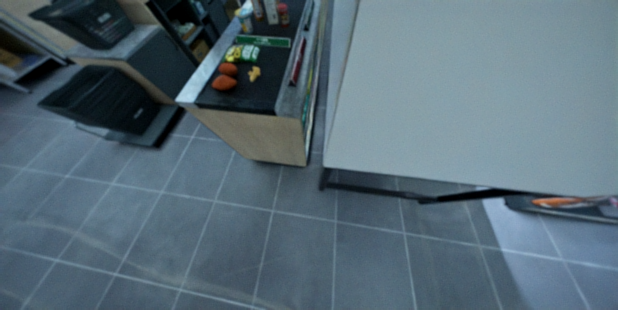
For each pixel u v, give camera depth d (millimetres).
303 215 1210
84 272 1084
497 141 290
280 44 842
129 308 985
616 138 240
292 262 1069
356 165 526
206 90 702
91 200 1325
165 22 1495
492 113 228
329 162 537
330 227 1164
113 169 1459
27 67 2011
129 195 1334
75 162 1510
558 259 1028
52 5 1080
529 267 1012
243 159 1461
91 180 1415
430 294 967
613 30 127
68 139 1647
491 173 430
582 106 196
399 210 1203
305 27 899
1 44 2152
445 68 176
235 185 1344
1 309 1005
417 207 1208
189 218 1229
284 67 762
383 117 271
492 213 1170
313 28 883
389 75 194
